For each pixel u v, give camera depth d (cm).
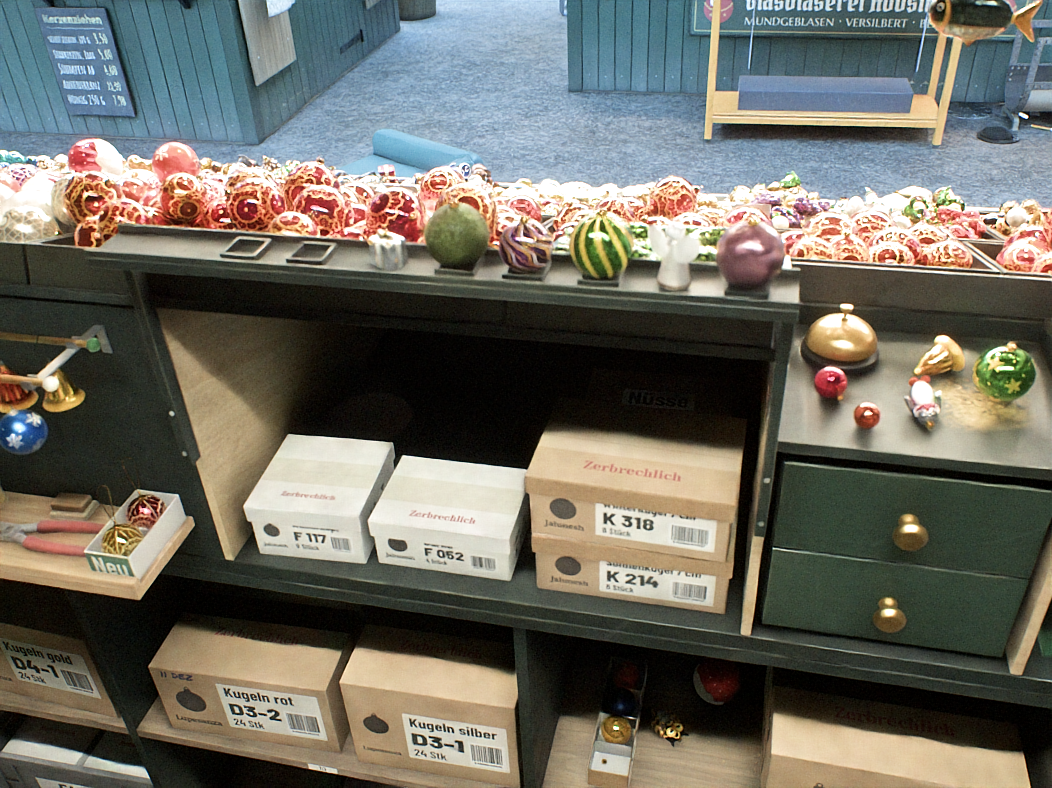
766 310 82.6
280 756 157.4
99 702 163.3
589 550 116.7
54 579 117.7
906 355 110.1
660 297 84.2
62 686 163.6
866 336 106.6
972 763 129.0
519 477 129.1
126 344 111.3
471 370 165.0
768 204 145.4
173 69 506.1
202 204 119.2
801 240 117.4
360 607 161.9
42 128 545.8
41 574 117.7
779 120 481.2
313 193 107.0
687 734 155.7
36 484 129.9
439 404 157.2
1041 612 103.2
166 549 120.9
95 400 117.9
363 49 642.2
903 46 516.3
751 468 140.6
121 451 122.1
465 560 123.9
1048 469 93.0
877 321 113.9
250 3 491.2
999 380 98.6
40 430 104.6
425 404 157.3
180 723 161.3
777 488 105.4
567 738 157.9
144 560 117.3
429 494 127.1
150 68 508.7
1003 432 97.8
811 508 103.2
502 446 146.5
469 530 121.1
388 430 145.1
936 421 98.0
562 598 121.4
